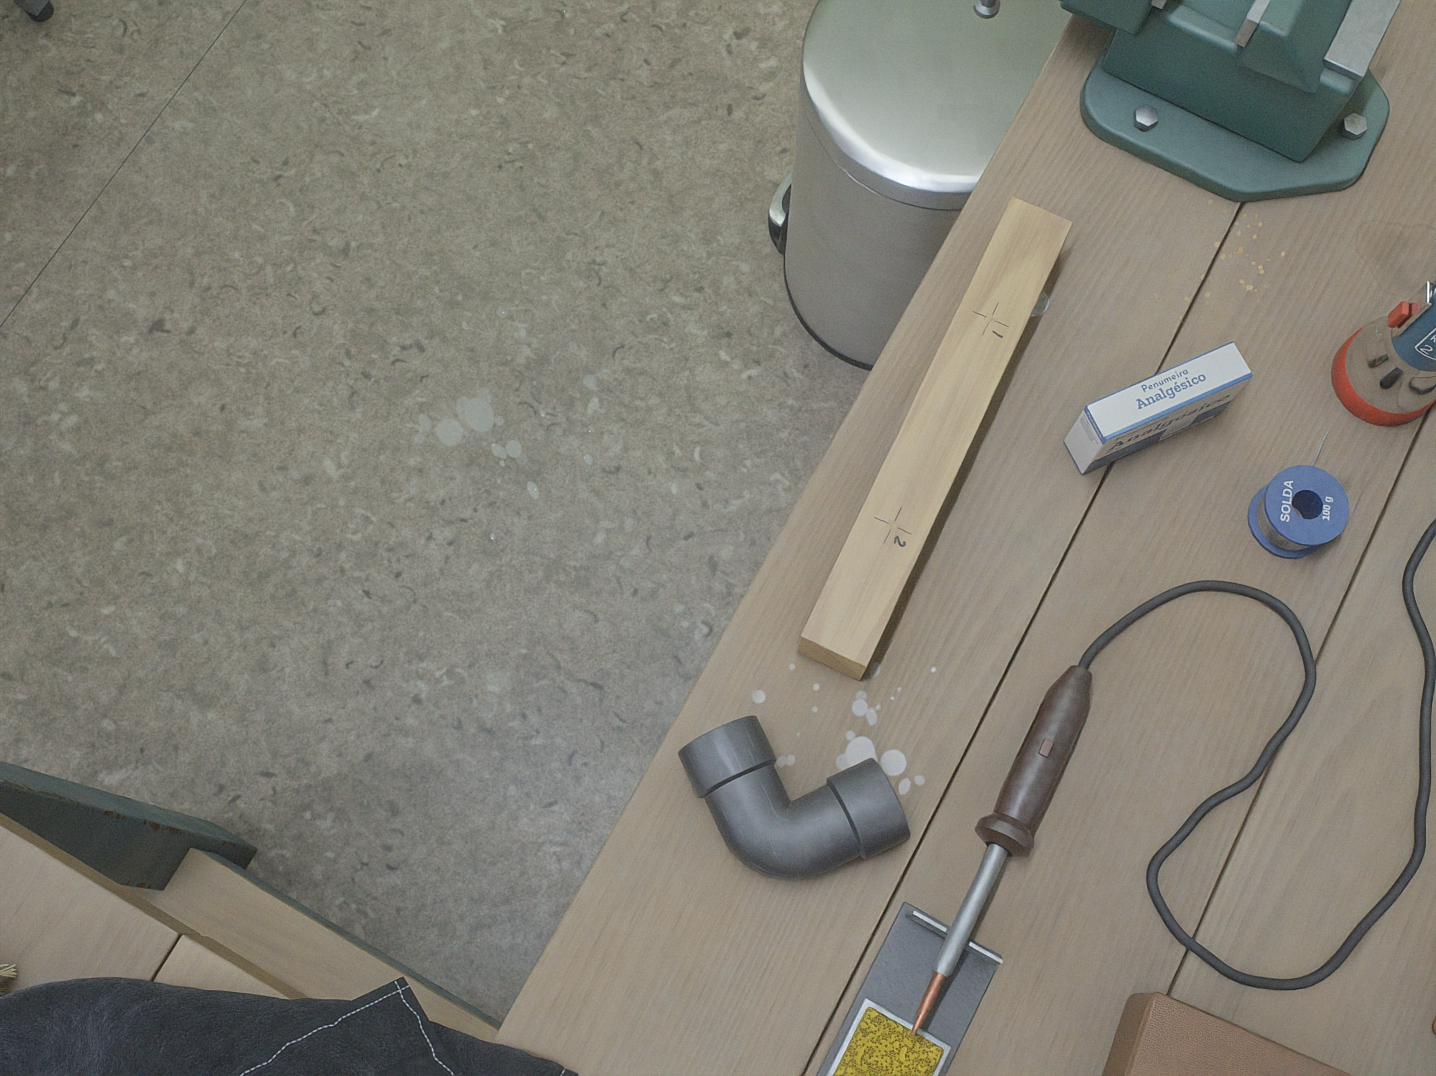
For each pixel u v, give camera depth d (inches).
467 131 76.12
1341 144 36.37
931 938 31.43
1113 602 33.64
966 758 32.64
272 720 67.51
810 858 30.42
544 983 31.23
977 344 33.70
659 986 31.23
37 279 73.61
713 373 72.45
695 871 31.90
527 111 76.47
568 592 69.30
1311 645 33.39
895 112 56.09
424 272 73.86
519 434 71.49
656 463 71.12
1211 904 31.80
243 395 71.95
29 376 72.15
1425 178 36.74
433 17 78.01
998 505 34.27
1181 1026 29.19
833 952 31.45
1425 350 31.99
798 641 33.34
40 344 72.63
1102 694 33.05
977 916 30.32
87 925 31.49
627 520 70.31
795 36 77.84
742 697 32.97
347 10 78.09
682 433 71.56
